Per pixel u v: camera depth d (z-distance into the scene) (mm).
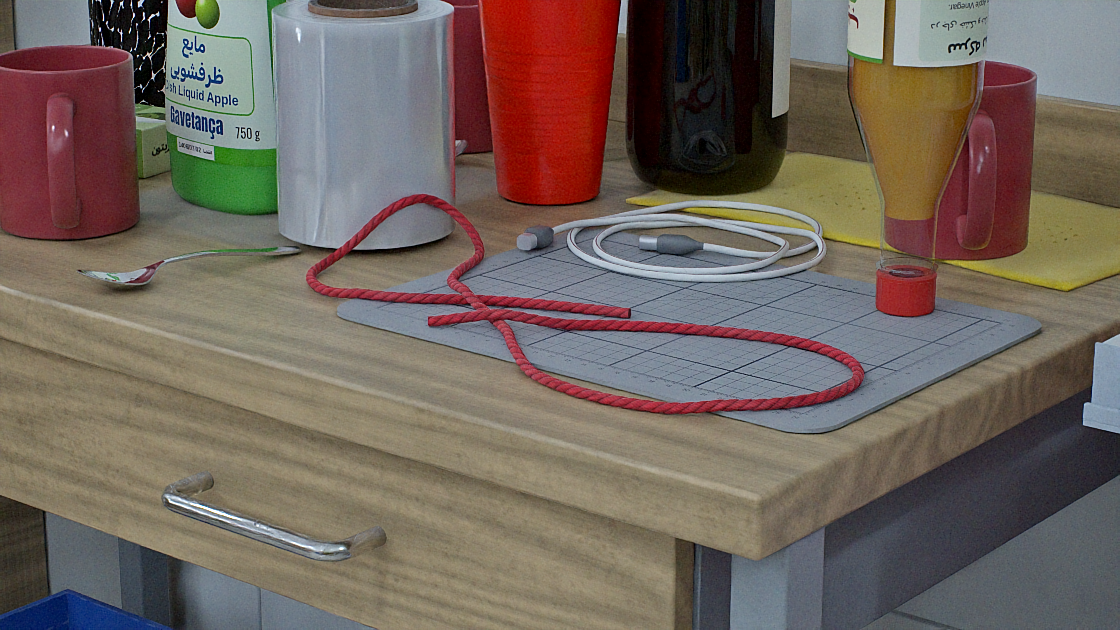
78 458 1322
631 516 1056
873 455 1077
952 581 1628
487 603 1149
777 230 1409
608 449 1063
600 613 1105
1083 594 1566
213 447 1249
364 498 1186
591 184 1476
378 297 1266
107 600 2216
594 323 1218
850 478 1065
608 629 1104
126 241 1392
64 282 1311
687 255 1356
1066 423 1350
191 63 1437
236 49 1415
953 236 1342
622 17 1696
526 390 1140
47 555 2258
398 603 1188
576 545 1105
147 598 2103
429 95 1348
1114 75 1471
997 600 1608
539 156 1457
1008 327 1228
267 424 1219
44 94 1365
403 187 1352
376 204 1349
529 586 1129
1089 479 1387
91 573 2222
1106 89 1476
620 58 1684
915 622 1654
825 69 1581
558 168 1460
